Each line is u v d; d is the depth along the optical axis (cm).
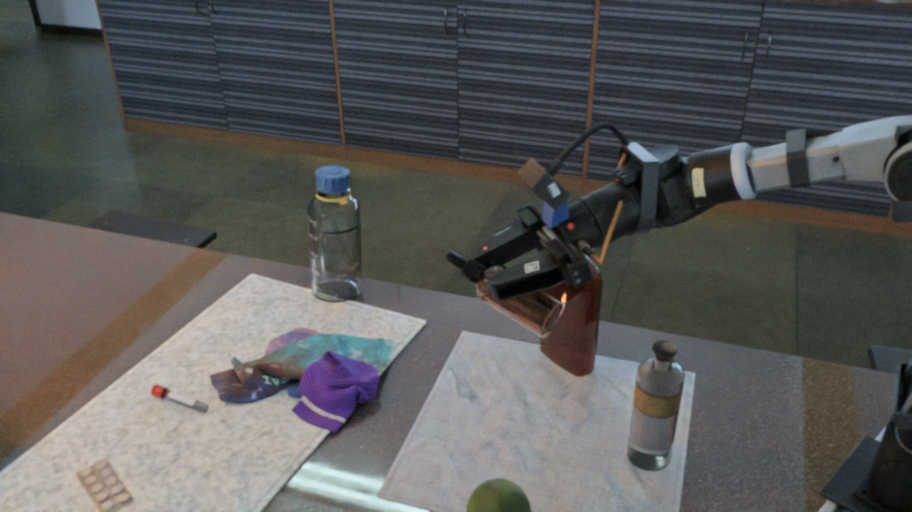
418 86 364.5
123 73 414.6
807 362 120.5
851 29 296.8
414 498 99.5
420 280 305.7
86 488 101.1
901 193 75.3
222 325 129.6
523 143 361.6
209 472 103.1
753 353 122.4
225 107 404.5
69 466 104.4
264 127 402.8
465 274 89.5
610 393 115.1
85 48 554.0
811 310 286.0
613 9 320.6
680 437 107.7
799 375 118.0
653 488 100.3
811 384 116.3
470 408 112.9
